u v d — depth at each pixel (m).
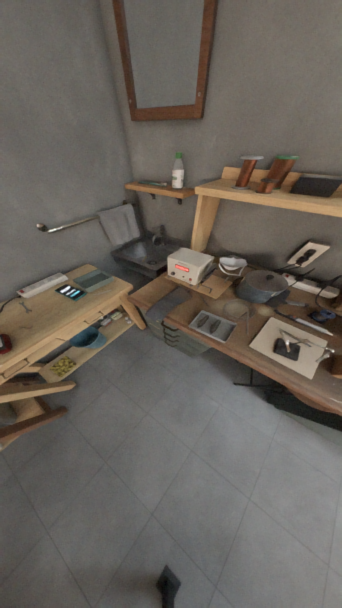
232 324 0.532
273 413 1.032
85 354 1.147
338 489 0.814
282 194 0.406
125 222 0.779
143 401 1.085
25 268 0.658
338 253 0.540
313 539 0.717
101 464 0.884
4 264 0.596
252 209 0.573
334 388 0.403
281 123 0.385
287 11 0.283
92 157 0.576
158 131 0.535
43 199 0.554
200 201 0.520
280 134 0.399
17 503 0.794
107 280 0.731
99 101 0.496
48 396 1.111
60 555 0.696
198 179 0.590
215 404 1.069
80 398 1.101
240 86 0.374
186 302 0.606
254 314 0.530
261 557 0.688
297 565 0.675
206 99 0.419
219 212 0.649
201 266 0.545
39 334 0.570
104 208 0.734
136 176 0.722
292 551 0.697
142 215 0.909
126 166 0.683
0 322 0.607
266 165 0.459
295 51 0.307
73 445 0.938
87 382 1.170
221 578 0.657
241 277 0.694
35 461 0.894
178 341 0.902
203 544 0.711
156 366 1.244
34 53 0.369
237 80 0.369
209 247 0.831
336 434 0.677
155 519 0.758
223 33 0.332
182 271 0.614
